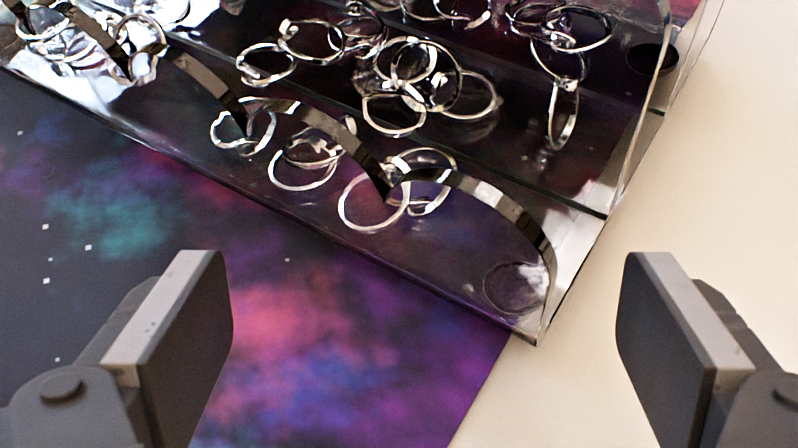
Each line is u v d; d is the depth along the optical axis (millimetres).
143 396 93
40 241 193
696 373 91
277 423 157
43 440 76
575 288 174
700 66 217
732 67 216
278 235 188
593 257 179
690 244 179
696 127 202
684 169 193
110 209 198
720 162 194
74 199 201
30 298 182
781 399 79
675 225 183
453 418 155
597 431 152
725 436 75
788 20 226
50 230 195
